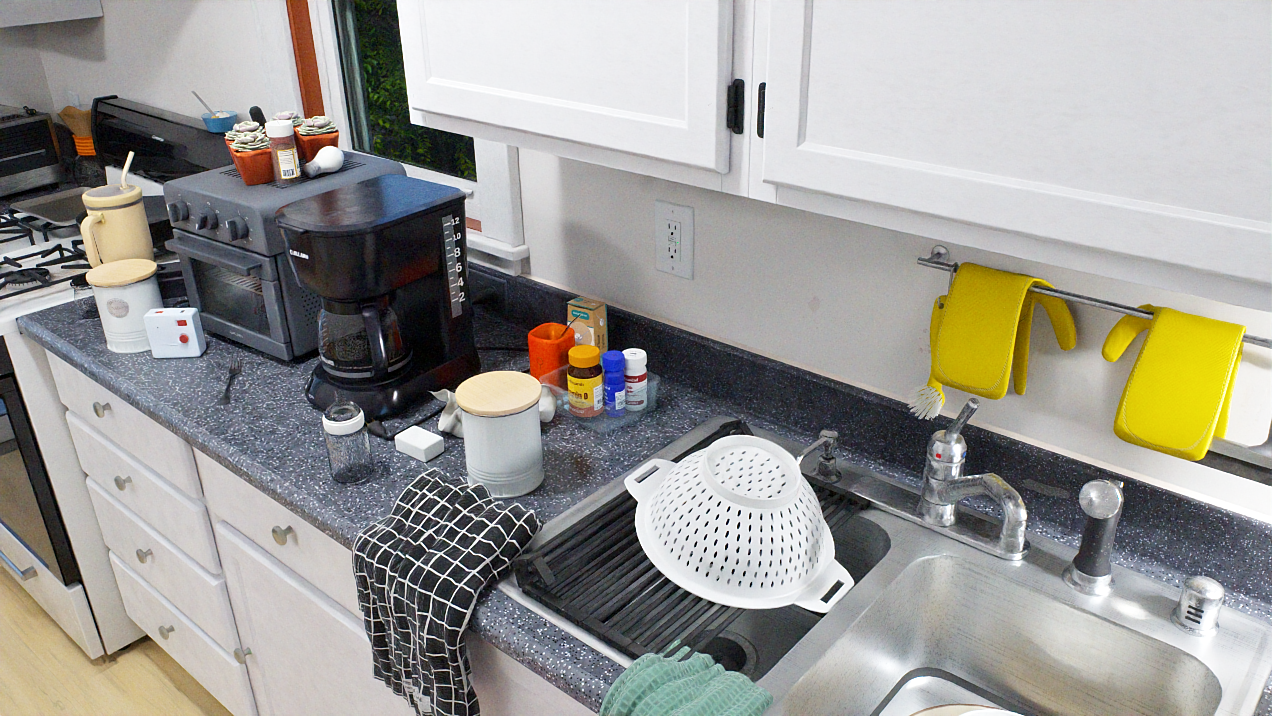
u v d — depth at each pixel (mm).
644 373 1598
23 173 2751
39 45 3064
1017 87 877
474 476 1414
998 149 907
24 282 2160
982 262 1291
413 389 1641
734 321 1604
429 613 1206
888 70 950
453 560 1234
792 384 1545
